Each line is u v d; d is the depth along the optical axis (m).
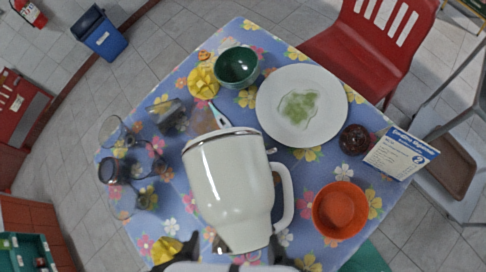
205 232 0.450
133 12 1.994
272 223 0.431
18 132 1.564
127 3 1.870
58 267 1.034
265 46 0.601
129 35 2.012
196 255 0.177
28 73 1.434
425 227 0.886
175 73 0.637
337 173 0.440
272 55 0.584
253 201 0.328
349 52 0.904
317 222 0.382
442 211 0.885
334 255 0.378
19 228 0.932
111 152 0.586
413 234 0.894
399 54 0.737
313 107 0.498
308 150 0.472
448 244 0.800
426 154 0.296
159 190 0.510
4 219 0.839
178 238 0.456
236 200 0.321
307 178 0.450
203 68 0.564
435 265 0.780
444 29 1.283
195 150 0.354
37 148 1.809
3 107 1.290
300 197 0.439
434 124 0.944
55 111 1.925
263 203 0.339
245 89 0.562
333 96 0.494
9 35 1.072
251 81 0.505
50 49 1.513
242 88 0.518
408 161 0.338
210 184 0.332
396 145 0.333
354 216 0.388
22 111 1.513
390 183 0.403
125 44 1.905
